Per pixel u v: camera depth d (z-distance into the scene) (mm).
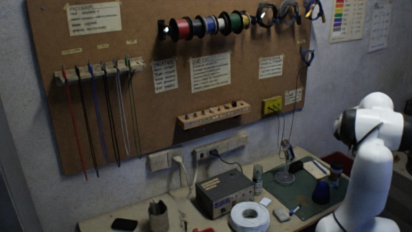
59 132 1264
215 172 1764
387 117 884
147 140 1471
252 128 1781
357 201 886
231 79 1575
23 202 1009
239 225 1356
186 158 1636
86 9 1154
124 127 1394
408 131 852
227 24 1328
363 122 897
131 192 1550
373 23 1971
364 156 855
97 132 1342
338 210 957
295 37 1677
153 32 1308
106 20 1202
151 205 1361
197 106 1536
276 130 1878
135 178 1533
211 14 1402
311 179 1696
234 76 1577
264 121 1806
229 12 1441
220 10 1416
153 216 1350
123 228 1403
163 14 1301
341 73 1985
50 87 1189
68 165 1330
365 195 866
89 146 1346
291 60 1719
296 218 1446
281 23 1601
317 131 2068
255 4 1490
